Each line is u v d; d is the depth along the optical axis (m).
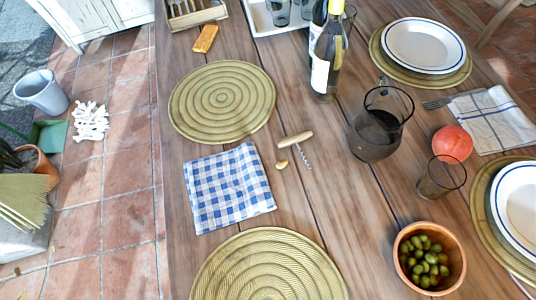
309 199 0.613
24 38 2.298
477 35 1.882
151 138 1.647
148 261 1.293
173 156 0.694
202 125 0.727
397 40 0.821
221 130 0.715
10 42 2.275
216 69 0.827
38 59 2.139
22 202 1.180
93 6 1.791
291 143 0.668
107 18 1.888
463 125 0.672
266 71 0.815
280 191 0.625
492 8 2.018
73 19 1.819
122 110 1.771
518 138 0.633
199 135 0.712
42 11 1.727
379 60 0.794
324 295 0.512
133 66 1.972
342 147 0.669
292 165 0.655
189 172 0.663
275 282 0.530
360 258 0.544
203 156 0.687
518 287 0.499
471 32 1.904
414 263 0.496
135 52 2.048
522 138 0.630
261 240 0.570
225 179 0.646
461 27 1.933
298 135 0.669
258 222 0.595
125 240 1.351
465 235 0.547
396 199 0.597
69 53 2.135
